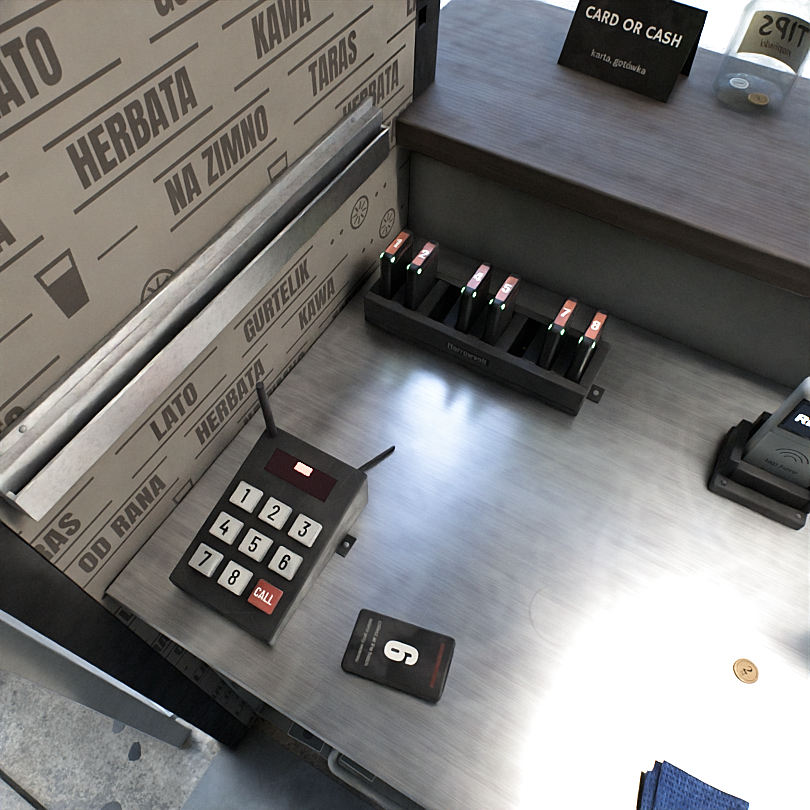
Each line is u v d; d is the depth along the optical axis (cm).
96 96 40.3
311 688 60.7
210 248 55.8
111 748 137.1
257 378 74.6
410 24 70.4
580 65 82.9
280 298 71.3
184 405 63.8
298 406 78.0
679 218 68.3
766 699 61.1
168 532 68.8
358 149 68.5
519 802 56.1
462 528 69.9
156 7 41.4
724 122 78.0
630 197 69.9
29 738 137.8
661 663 62.7
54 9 35.7
